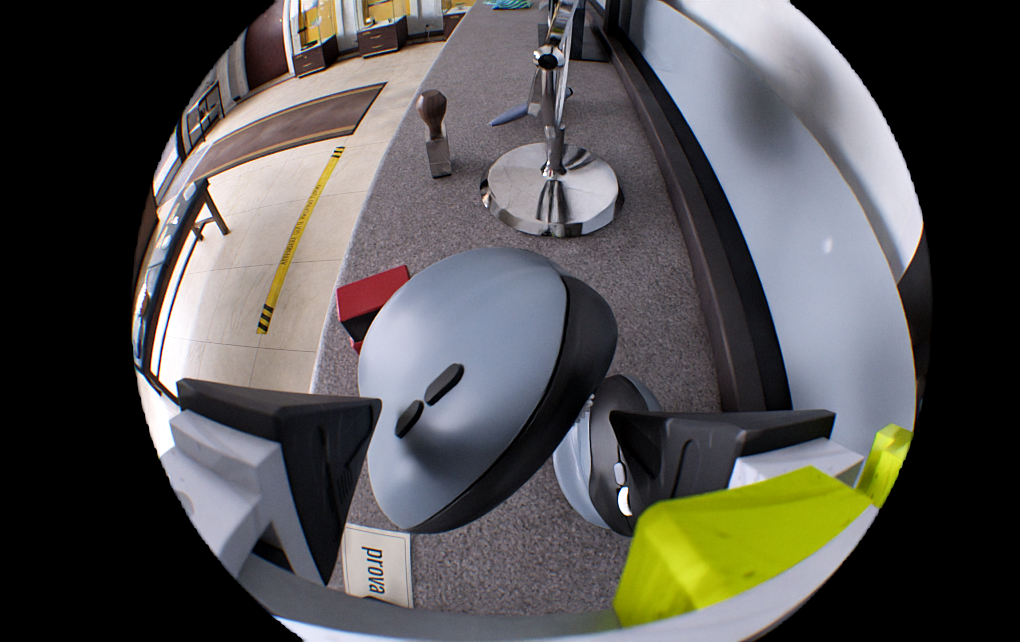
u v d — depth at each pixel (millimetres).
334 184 1864
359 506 214
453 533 210
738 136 292
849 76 126
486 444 74
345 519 61
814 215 200
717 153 342
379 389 114
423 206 350
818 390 197
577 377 75
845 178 197
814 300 208
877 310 137
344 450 68
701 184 349
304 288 1508
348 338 279
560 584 193
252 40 2351
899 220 132
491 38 610
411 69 2664
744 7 245
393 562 195
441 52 574
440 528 82
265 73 3072
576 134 415
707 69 320
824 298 196
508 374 77
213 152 2364
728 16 294
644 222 343
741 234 315
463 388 82
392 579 187
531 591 190
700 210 320
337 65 2990
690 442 63
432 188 363
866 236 144
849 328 167
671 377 267
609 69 529
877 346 136
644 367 271
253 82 3107
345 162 1967
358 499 216
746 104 263
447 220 340
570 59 542
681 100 411
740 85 264
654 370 270
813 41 153
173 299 1291
